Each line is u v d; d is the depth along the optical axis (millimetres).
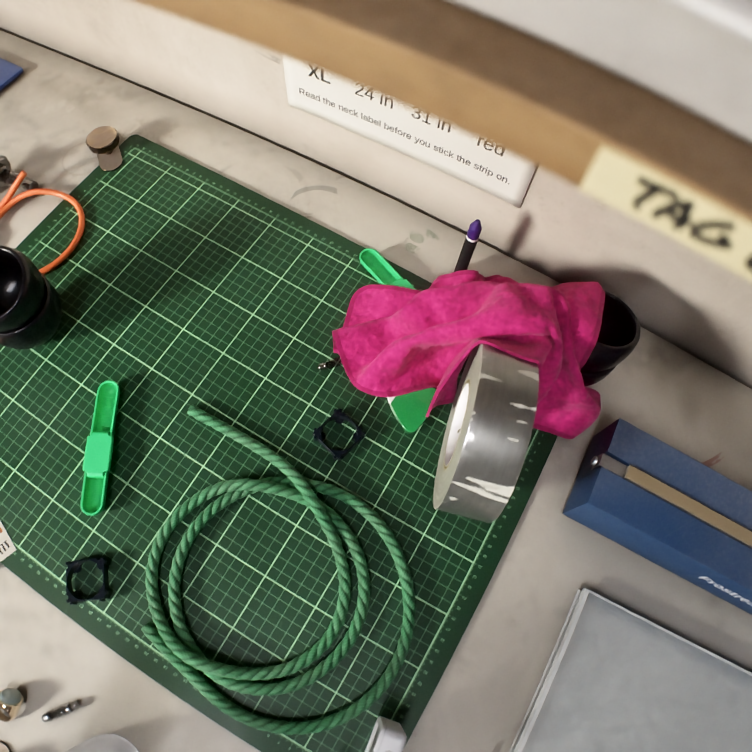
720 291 493
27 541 441
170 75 627
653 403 549
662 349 576
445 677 435
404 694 424
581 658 436
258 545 461
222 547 457
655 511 441
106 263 553
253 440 485
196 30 543
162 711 405
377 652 436
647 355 571
